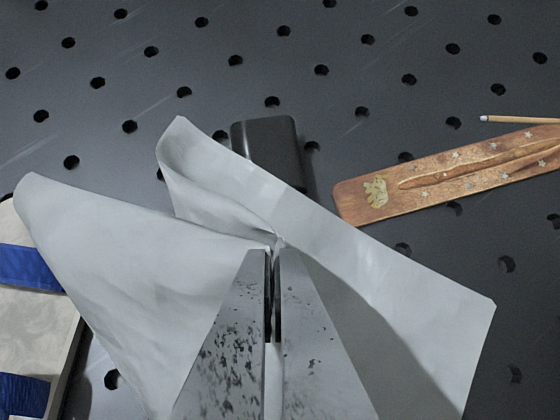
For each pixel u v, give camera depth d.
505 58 0.344
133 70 0.340
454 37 0.351
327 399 0.092
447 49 0.357
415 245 0.291
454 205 0.307
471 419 0.254
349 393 0.094
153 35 0.352
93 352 0.268
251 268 0.148
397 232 0.294
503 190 0.305
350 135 0.320
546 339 0.270
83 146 0.317
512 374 0.274
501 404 0.257
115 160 0.313
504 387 0.260
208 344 0.109
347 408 0.090
